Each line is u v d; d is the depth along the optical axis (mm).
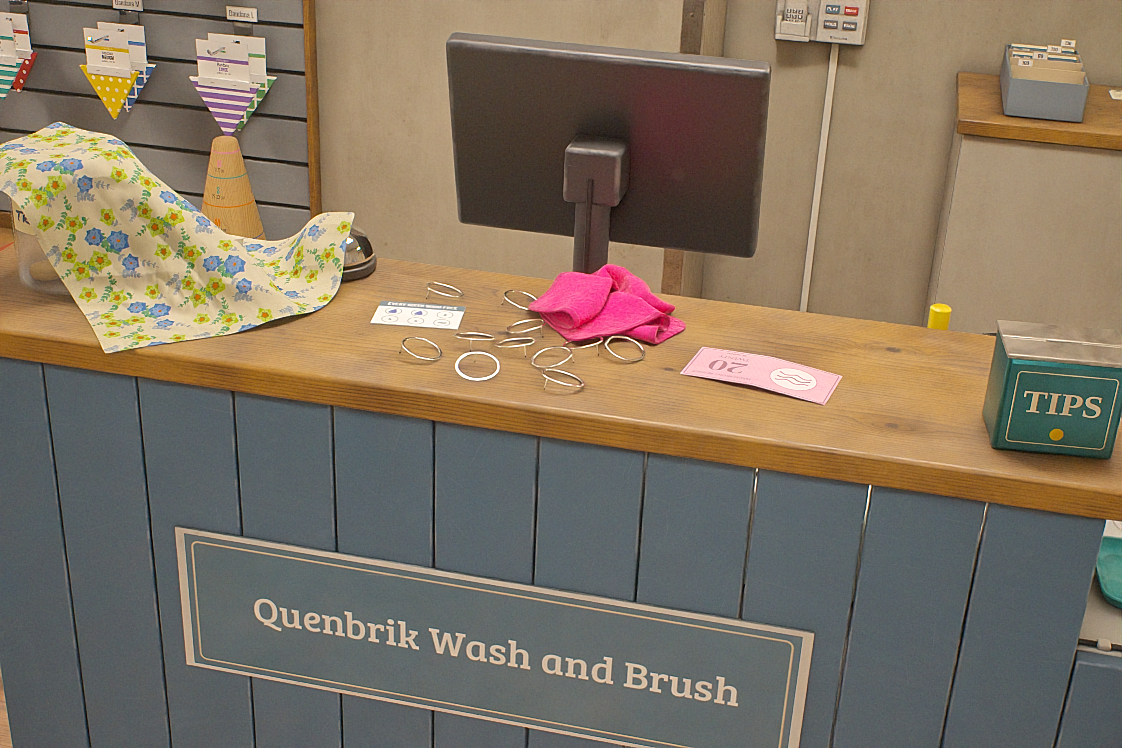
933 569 1331
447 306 1487
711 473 1341
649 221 1638
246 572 1506
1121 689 1339
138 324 1419
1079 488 1218
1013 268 3047
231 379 1362
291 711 1578
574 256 1604
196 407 1440
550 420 1304
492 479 1397
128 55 3114
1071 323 3067
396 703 1540
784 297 3602
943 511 1304
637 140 1577
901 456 1248
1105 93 3155
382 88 3166
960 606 1340
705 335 1452
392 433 1401
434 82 3134
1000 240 3028
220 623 1542
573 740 1507
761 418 1299
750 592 1385
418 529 1441
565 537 1406
